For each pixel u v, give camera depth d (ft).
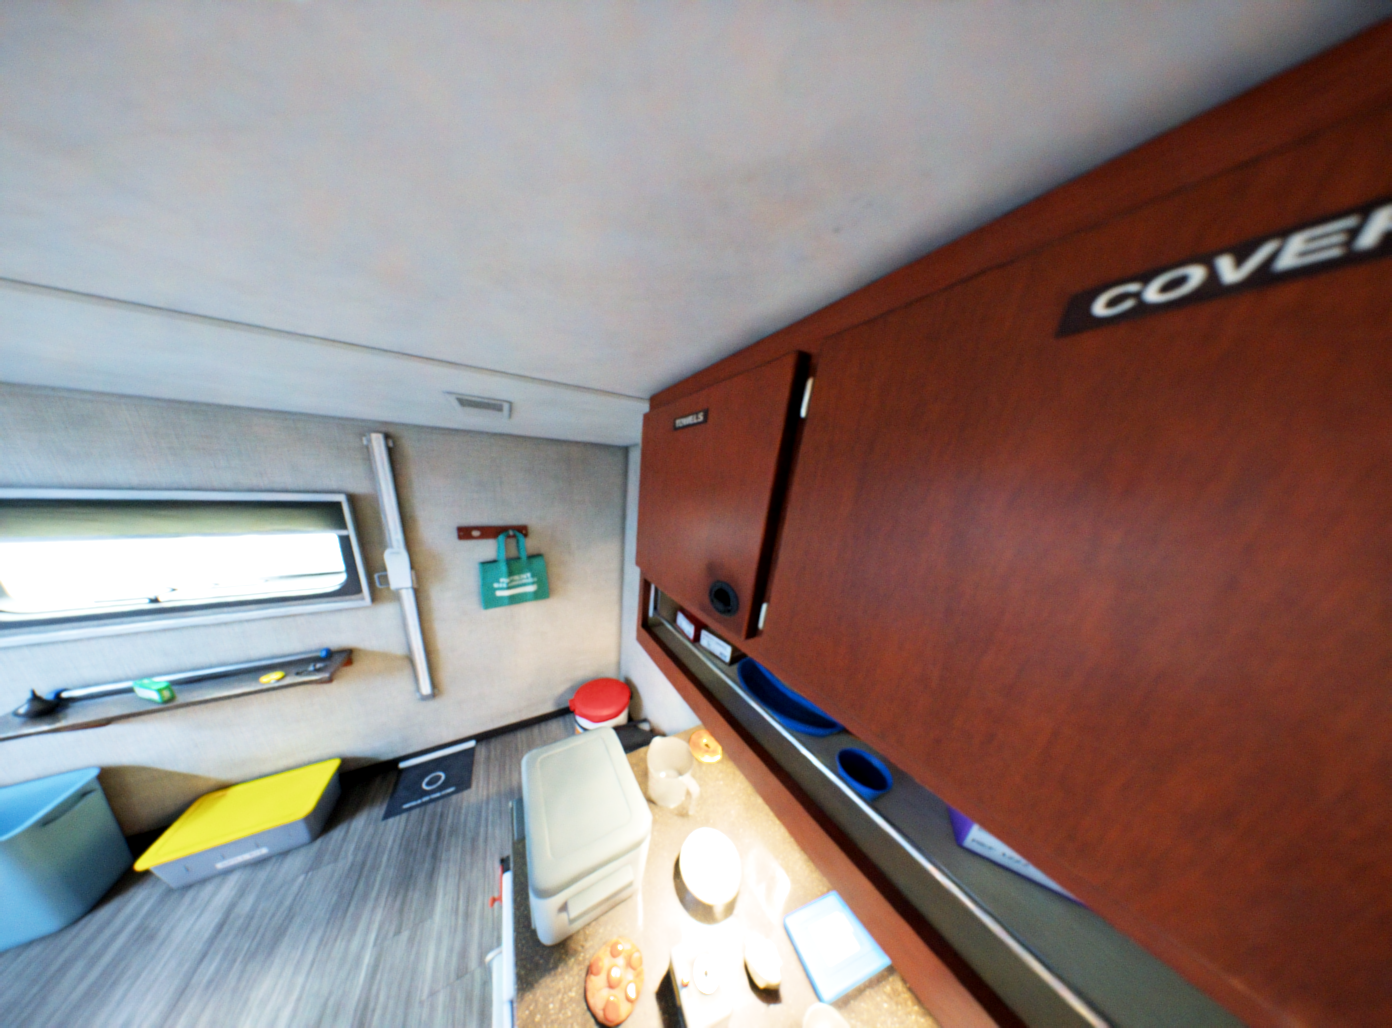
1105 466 0.469
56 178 0.615
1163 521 0.430
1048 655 0.532
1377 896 0.336
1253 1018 0.433
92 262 0.882
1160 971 0.790
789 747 1.413
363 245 0.760
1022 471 0.544
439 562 4.416
